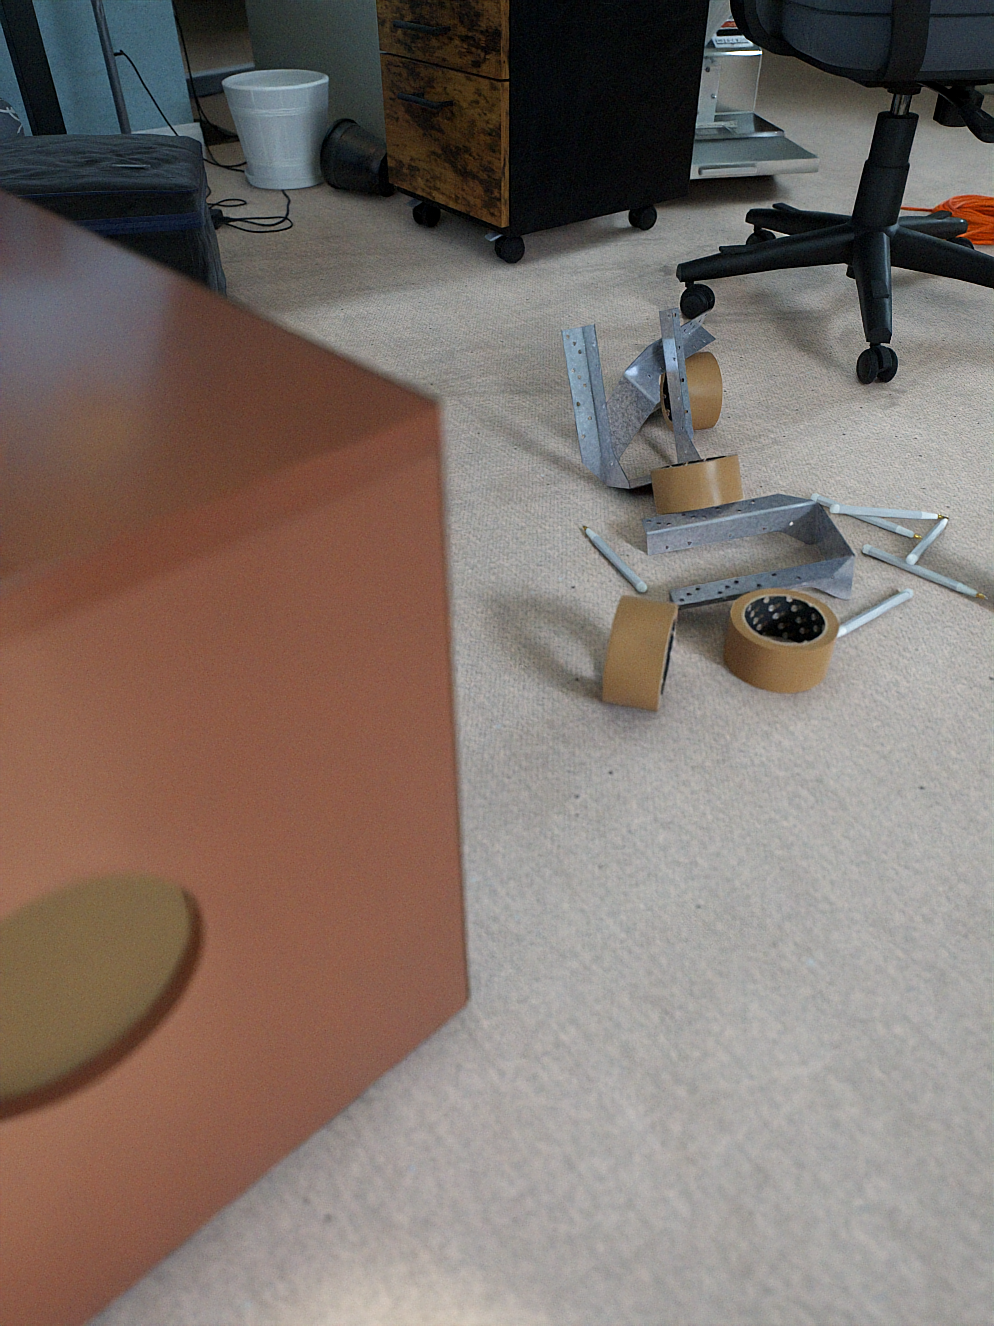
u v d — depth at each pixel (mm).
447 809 528
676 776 835
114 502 324
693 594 981
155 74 2364
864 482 1212
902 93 1443
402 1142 602
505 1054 645
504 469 1249
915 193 2195
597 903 736
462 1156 595
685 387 1224
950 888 742
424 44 1739
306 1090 568
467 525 1147
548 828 792
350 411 374
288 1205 575
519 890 746
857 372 1435
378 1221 567
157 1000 454
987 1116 610
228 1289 542
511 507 1177
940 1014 663
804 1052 643
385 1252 555
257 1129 550
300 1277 546
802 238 1574
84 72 2277
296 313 1676
